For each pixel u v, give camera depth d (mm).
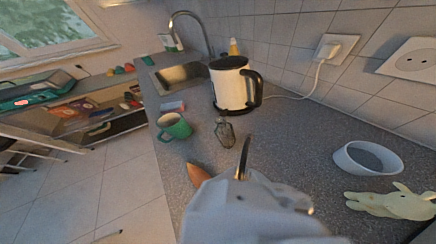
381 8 233
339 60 325
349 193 238
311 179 276
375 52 271
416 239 184
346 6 266
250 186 74
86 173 1270
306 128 380
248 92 403
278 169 302
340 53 314
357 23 268
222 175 111
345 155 255
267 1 392
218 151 361
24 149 1584
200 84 696
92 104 1430
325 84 399
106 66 1340
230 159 338
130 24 1186
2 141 1119
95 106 1460
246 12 480
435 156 277
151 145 1431
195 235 55
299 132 372
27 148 1592
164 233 839
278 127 397
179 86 1057
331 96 407
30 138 1104
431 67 221
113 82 1089
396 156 237
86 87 1086
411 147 298
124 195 1058
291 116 425
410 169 265
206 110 513
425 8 200
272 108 468
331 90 395
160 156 375
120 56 1330
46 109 1385
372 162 262
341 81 358
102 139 1434
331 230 215
